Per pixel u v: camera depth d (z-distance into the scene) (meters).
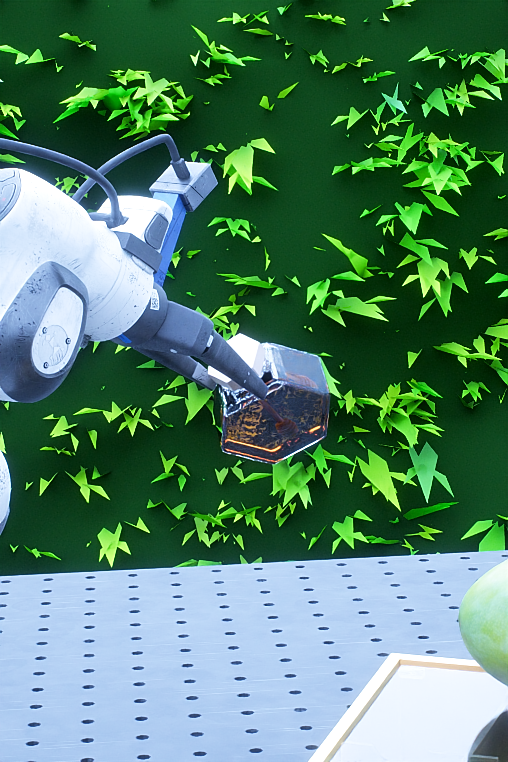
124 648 2.066
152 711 1.869
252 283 5.004
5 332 1.533
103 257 1.614
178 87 5.048
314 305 4.857
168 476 4.999
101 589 2.291
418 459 5.051
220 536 4.953
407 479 4.965
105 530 4.988
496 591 1.397
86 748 1.776
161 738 1.795
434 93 5.058
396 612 2.163
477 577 2.290
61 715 1.865
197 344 1.695
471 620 1.405
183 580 2.319
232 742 1.779
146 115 4.963
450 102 4.997
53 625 2.155
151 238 1.665
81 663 2.020
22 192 1.544
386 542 5.039
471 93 5.016
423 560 2.379
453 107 5.014
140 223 1.663
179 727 1.823
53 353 1.559
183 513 4.914
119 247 1.632
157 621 2.158
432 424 4.986
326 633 2.095
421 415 5.079
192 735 1.808
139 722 1.839
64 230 1.571
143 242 1.647
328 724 1.818
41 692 1.934
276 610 2.185
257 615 2.169
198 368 1.829
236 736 1.794
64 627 2.147
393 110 5.020
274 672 1.972
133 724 1.835
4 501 1.285
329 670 1.973
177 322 1.696
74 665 2.014
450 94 5.061
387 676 1.492
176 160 1.713
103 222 1.686
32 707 1.897
